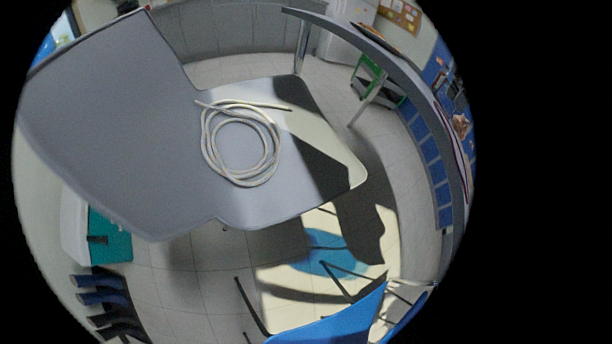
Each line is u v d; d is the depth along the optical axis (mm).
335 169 303
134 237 626
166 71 250
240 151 357
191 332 336
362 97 1050
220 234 657
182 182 207
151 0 675
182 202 175
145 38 157
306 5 834
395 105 936
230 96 435
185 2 716
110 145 85
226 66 1372
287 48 1481
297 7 879
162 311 399
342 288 264
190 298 477
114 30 80
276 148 333
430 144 559
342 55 1320
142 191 109
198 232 662
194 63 1485
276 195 289
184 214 161
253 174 312
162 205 130
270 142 366
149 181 128
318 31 1153
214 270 567
